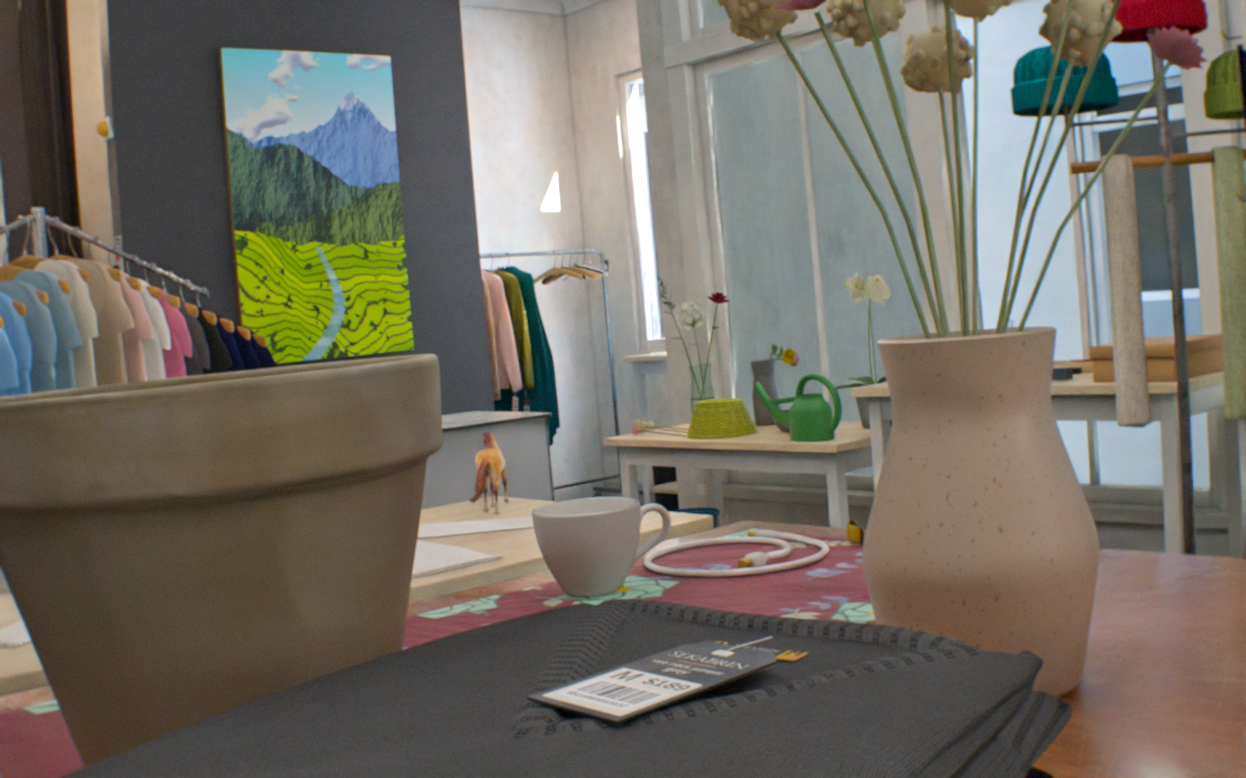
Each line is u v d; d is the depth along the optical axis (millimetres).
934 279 693
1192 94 3307
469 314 5611
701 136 4744
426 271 5465
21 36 5345
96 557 518
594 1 7289
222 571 526
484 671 488
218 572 525
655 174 4898
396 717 440
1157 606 826
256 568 532
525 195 7318
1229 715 605
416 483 609
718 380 4791
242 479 514
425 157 5466
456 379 5561
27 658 1563
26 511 516
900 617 669
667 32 4749
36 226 2945
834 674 443
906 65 841
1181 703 632
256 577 533
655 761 370
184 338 3123
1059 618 645
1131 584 894
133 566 518
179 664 532
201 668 534
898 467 679
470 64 7070
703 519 2278
